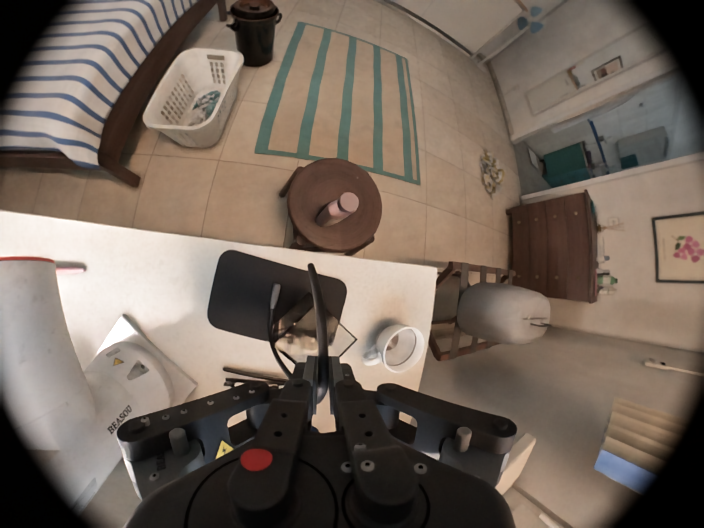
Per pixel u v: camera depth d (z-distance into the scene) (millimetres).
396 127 1293
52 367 60
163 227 781
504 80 1925
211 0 598
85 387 87
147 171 738
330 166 645
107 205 643
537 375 617
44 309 67
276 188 1005
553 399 427
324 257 320
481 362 848
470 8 1215
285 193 927
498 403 488
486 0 1058
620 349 634
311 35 1088
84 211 579
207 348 247
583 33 774
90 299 173
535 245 1411
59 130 242
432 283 395
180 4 434
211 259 259
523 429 339
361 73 1223
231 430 57
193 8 522
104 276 187
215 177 888
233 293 267
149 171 743
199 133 693
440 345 1147
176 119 787
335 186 650
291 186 599
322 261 319
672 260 501
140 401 144
